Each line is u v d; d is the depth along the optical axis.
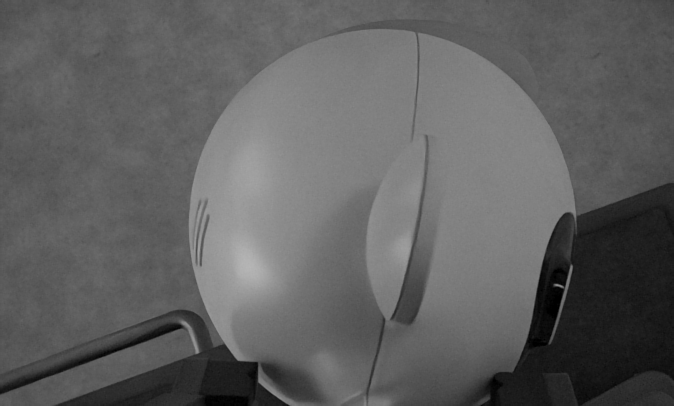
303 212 0.227
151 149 1.561
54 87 1.614
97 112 1.591
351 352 0.221
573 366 0.595
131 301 1.517
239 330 0.241
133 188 1.554
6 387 0.746
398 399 0.225
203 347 0.723
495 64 0.294
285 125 0.240
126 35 1.609
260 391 0.627
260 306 0.232
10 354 1.536
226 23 1.581
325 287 0.222
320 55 0.255
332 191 0.226
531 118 0.254
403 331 0.219
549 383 0.233
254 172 0.238
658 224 0.603
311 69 0.250
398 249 0.197
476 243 0.225
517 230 0.232
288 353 0.230
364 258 0.220
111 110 1.587
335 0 1.555
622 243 0.604
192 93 1.568
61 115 1.602
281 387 0.241
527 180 0.239
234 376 0.231
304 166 0.231
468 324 0.223
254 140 0.243
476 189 0.229
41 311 1.541
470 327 0.223
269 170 0.235
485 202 0.229
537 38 1.483
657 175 1.411
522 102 0.256
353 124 0.233
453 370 0.225
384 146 0.229
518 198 0.234
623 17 1.465
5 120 1.619
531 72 0.299
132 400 0.641
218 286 0.244
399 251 0.197
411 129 0.232
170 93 1.575
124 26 1.613
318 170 0.229
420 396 0.227
